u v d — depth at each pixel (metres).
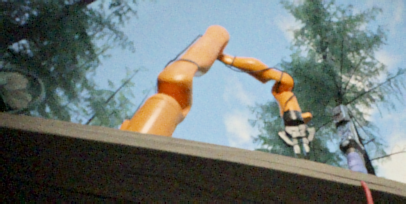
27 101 0.513
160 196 0.446
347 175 0.412
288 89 0.998
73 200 0.472
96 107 18.144
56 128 0.358
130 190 0.439
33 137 0.354
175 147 0.378
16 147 0.370
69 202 0.478
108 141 0.361
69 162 0.393
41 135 0.350
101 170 0.404
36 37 10.430
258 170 0.389
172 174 0.404
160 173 0.404
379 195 0.412
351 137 0.585
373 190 0.405
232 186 0.418
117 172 0.406
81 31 11.698
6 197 0.481
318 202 0.434
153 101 0.520
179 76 0.583
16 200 0.487
